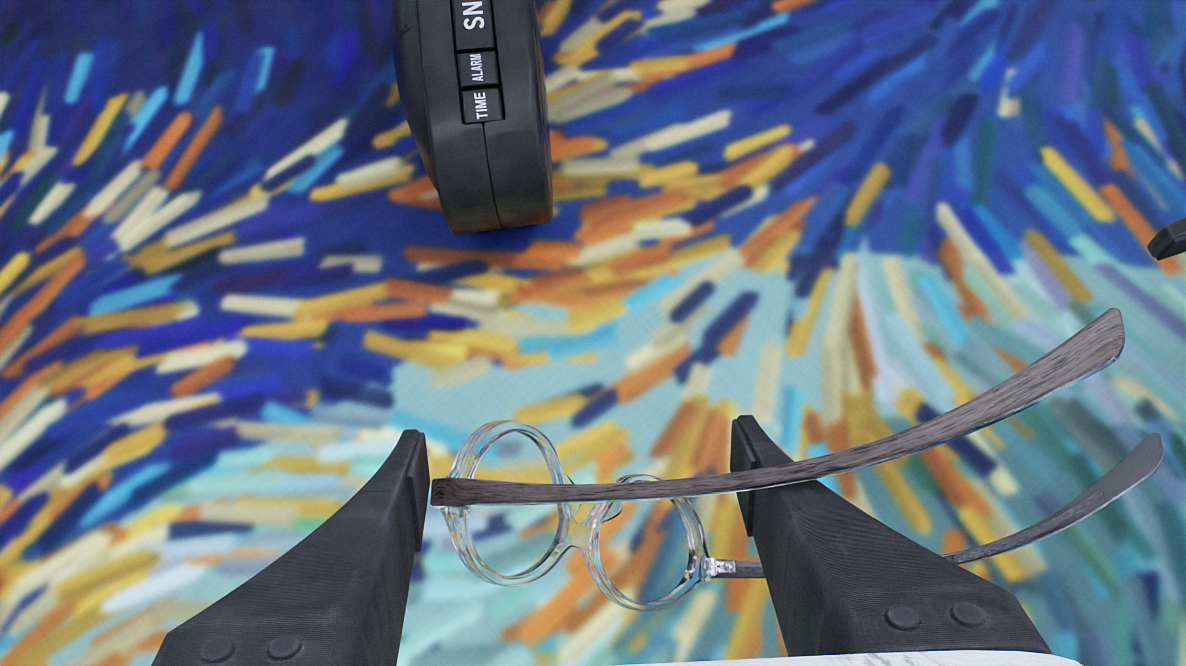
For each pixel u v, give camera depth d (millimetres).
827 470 171
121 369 365
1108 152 377
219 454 351
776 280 364
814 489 174
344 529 166
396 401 355
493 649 322
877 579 146
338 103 403
